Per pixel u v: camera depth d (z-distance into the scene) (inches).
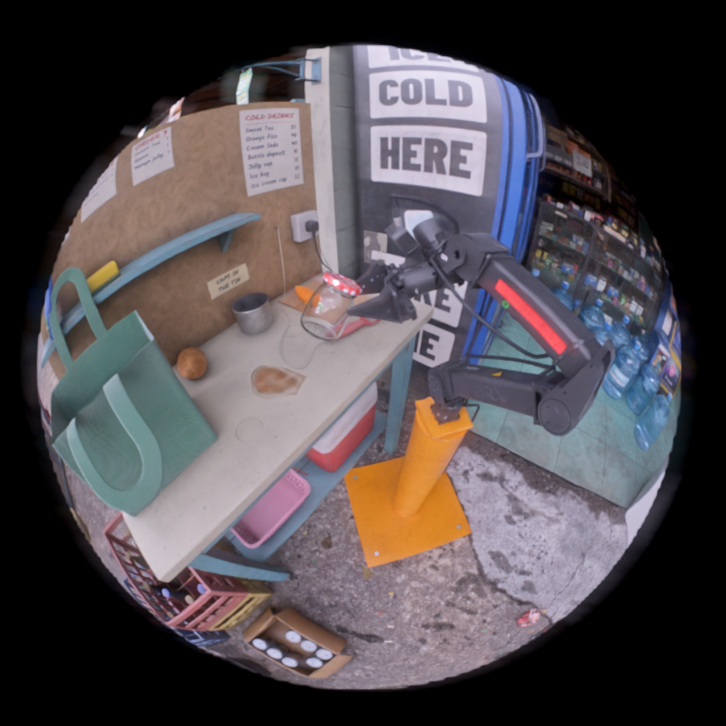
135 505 7.30
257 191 22.15
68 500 25.74
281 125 19.10
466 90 15.71
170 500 13.54
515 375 14.11
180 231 17.92
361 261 43.45
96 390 12.04
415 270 15.58
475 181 24.60
